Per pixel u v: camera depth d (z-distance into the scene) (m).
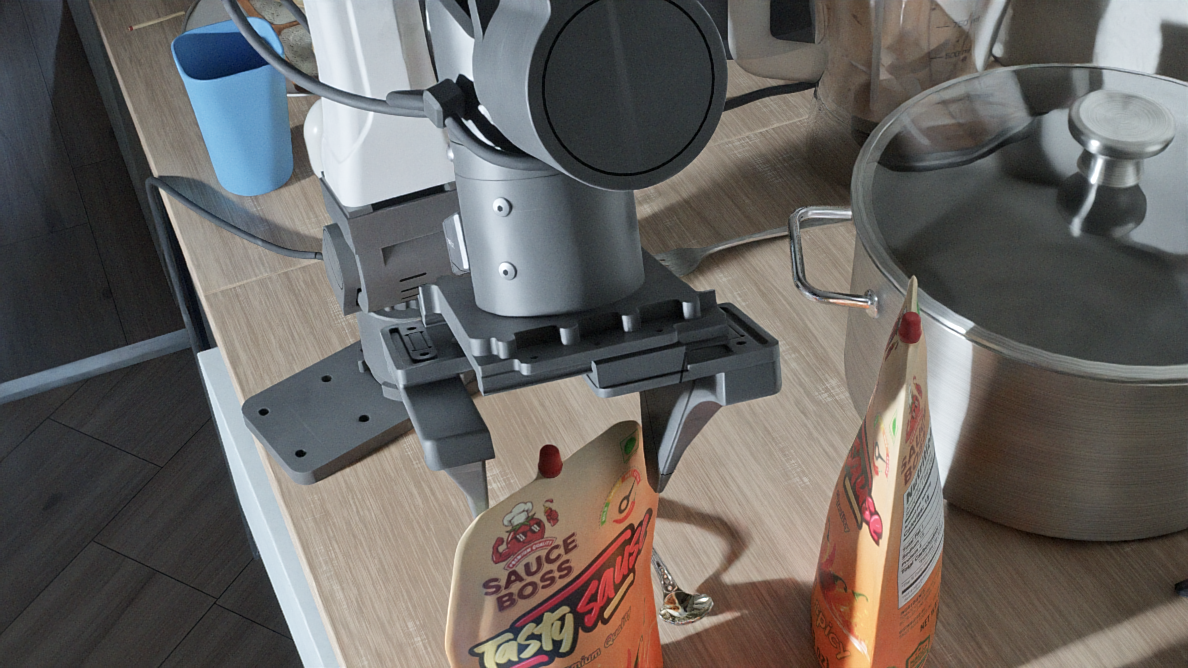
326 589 0.770
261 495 0.871
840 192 0.987
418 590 0.768
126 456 1.952
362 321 0.828
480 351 0.477
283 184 1.011
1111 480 0.734
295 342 0.901
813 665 0.729
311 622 0.806
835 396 0.856
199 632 1.751
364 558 0.783
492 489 0.814
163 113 1.074
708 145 1.029
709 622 0.748
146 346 2.095
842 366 0.873
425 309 0.539
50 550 1.845
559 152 0.403
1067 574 0.763
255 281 0.942
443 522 0.799
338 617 0.757
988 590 0.757
